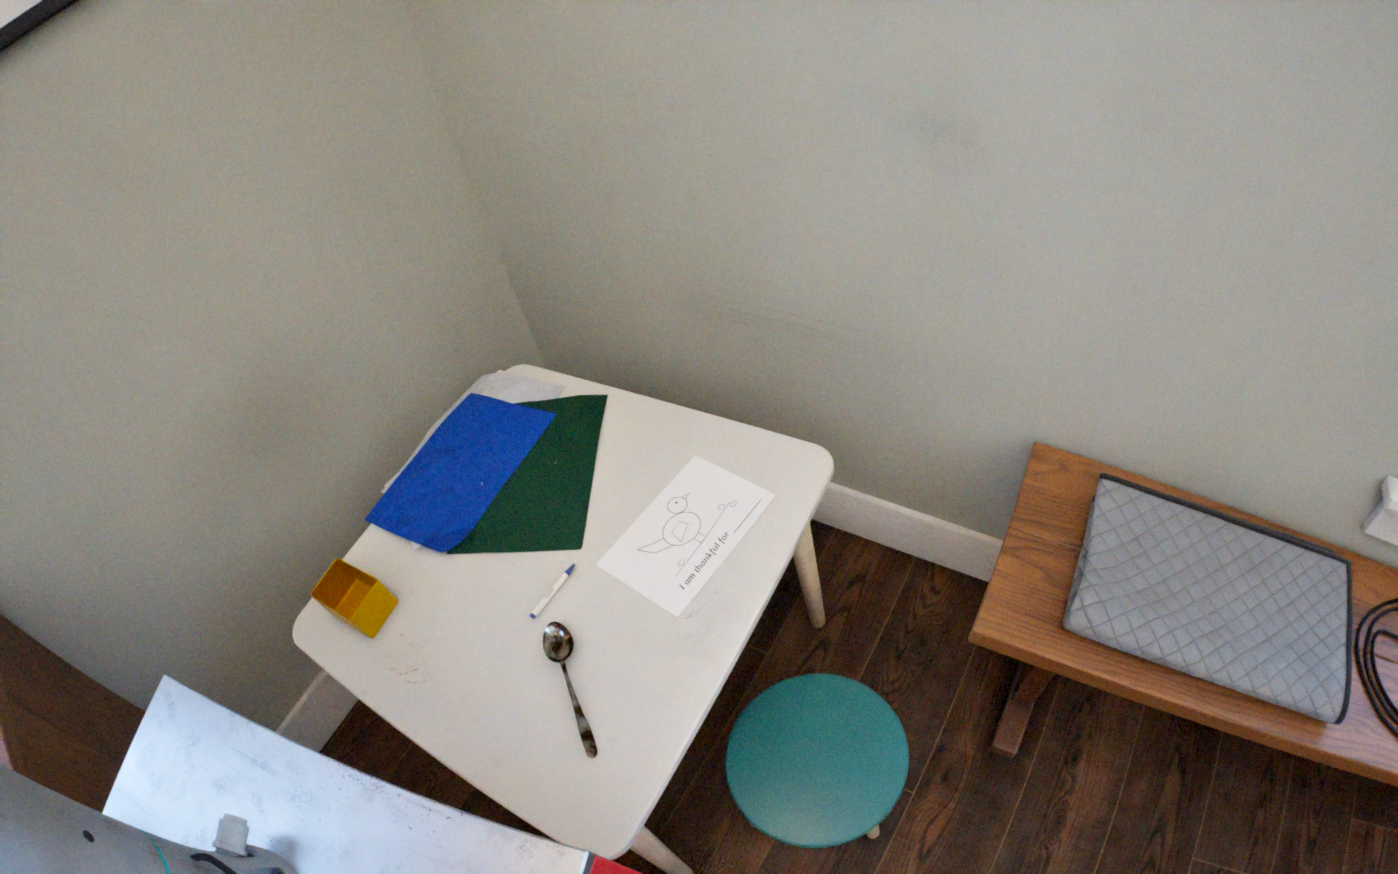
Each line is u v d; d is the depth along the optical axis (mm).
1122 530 791
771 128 831
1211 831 866
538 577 881
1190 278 654
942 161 740
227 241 847
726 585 829
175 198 746
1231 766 928
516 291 1438
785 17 696
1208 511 764
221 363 904
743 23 728
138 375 779
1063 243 728
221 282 861
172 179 731
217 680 1018
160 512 864
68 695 641
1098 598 720
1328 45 375
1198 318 682
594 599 846
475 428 1087
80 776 504
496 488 986
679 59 812
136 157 668
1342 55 371
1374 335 530
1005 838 968
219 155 783
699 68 809
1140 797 948
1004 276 811
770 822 826
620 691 758
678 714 729
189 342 843
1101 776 994
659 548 879
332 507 1184
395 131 1042
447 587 892
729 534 876
